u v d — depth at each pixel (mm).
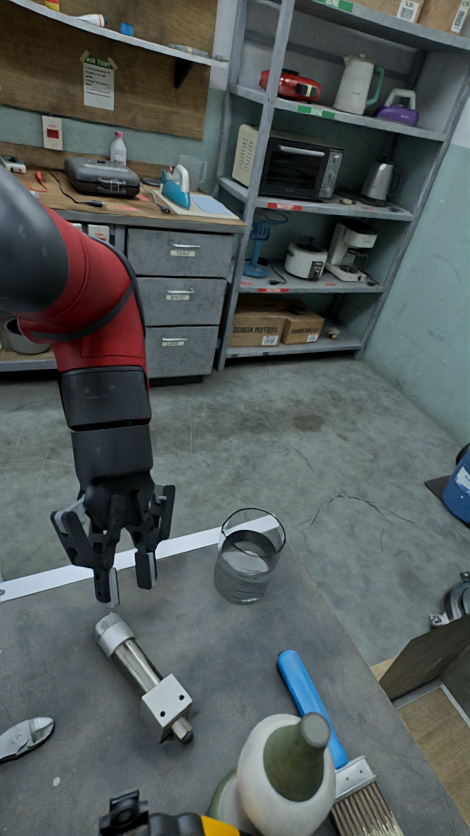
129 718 459
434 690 965
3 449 1947
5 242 314
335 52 2407
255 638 546
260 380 2789
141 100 2159
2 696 454
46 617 520
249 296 2943
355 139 2730
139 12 1986
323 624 578
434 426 2749
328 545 1871
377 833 415
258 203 2245
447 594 1731
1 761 413
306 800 299
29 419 2121
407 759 479
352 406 2754
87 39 1965
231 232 2078
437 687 971
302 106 2063
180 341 2324
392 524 2037
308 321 2929
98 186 1924
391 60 2552
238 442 2277
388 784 459
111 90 2090
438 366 2724
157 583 577
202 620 551
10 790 405
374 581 1777
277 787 299
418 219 2728
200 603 567
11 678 467
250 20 2176
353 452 2395
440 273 2641
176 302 2184
